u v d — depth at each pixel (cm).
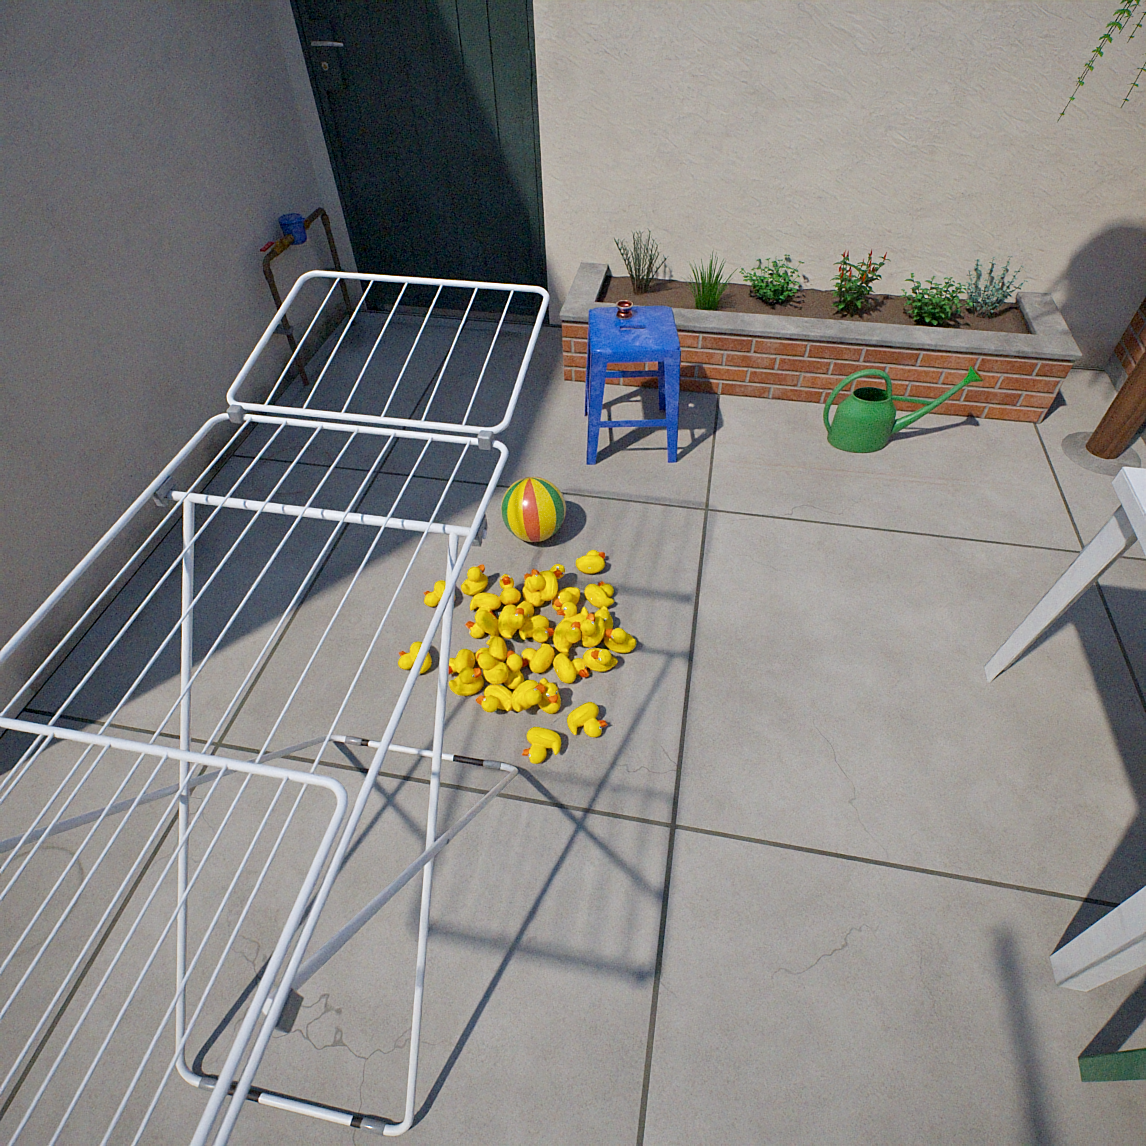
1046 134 243.0
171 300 230.4
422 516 244.6
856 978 147.6
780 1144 129.9
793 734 185.6
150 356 224.7
